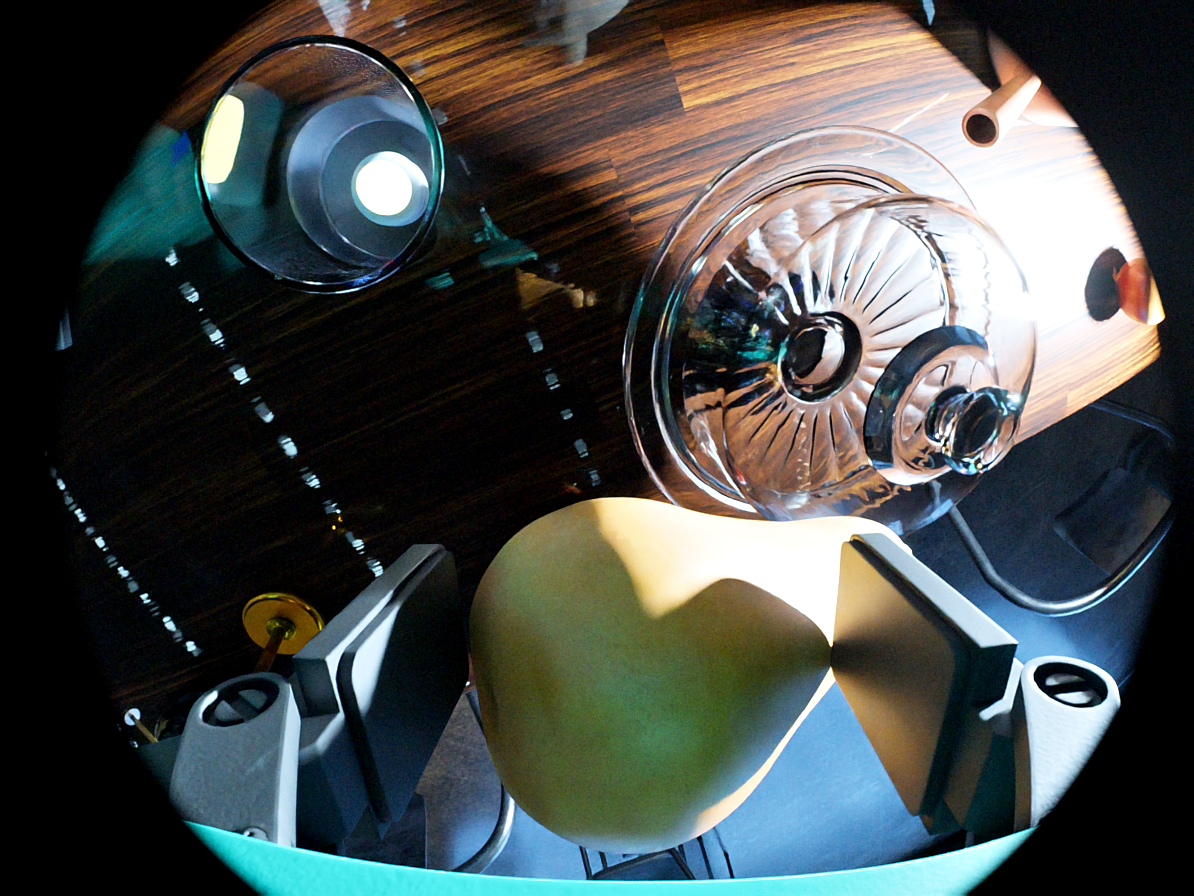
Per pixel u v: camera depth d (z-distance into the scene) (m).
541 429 0.414
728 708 0.071
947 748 0.057
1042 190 0.416
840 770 2.594
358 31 0.274
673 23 0.309
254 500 0.386
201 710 0.050
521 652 0.076
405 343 0.363
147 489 0.361
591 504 0.096
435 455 0.404
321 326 0.345
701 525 0.096
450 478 0.415
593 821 0.071
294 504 0.395
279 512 0.395
